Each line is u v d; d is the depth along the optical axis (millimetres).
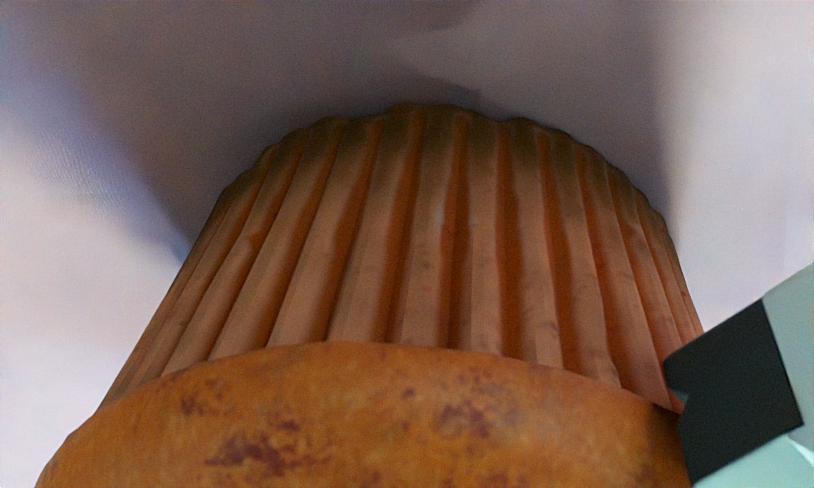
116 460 113
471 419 105
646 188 149
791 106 139
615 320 124
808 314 102
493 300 117
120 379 127
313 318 117
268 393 108
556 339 115
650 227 144
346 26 136
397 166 133
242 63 141
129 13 137
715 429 101
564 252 127
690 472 100
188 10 136
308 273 121
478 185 131
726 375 104
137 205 158
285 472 107
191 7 136
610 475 107
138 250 164
